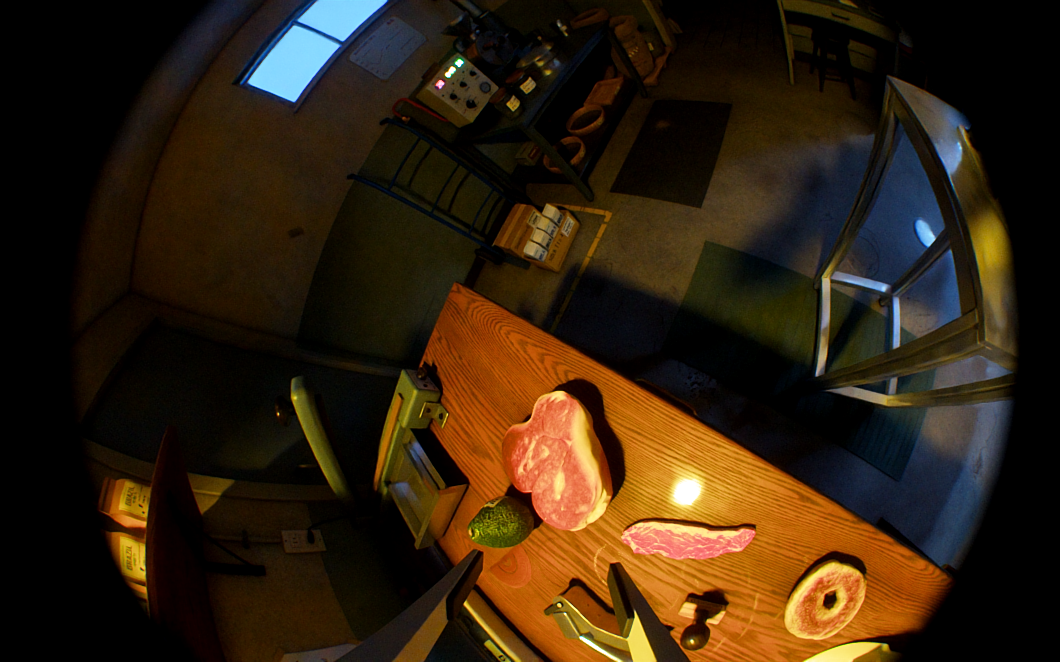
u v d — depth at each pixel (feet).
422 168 4.506
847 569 0.257
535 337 1.271
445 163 4.768
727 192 3.374
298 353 3.700
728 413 2.960
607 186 4.818
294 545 1.213
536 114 3.308
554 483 0.864
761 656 0.306
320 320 4.320
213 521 0.746
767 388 2.692
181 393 1.269
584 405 1.055
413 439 1.491
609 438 0.964
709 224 3.523
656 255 3.997
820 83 1.777
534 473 0.939
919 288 1.173
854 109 1.488
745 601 0.480
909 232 1.224
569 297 4.839
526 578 1.005
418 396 1.478
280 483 1.711
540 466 0.927
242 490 1.213
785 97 2.546
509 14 3.402
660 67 4.267
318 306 4.196
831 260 1.747
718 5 3.260
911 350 0.480
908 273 1.004
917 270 0.829
